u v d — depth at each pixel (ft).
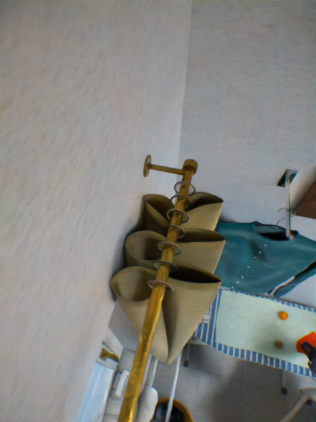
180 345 2.401
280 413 6.558
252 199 3.458
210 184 3.418
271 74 2.171
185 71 2.287
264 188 3.244
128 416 0.883
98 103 0.764
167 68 1.562
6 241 0.504
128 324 2.186
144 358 0.979
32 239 0.585
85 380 1.240
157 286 1.122
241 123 2.600
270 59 2.083
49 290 0.711
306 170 2.872
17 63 0.438
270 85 2.243
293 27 1.882
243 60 2.136
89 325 1.122
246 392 6.785
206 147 2.946
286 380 6.939
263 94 2.319
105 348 2.581
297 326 4.940
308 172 2.888
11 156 0.469
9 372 0.607
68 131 0.637
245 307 5.116
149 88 1.266
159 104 1.554
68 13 0.542
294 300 5.766
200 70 2.281
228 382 6.898
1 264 0.503
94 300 1.118
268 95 2.316
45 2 0.471
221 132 2.740
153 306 1.077
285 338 4.824
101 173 0.898
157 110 1.535
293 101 2.306
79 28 0.591
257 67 2.153
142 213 1.737
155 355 3.199
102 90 0.772
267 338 4.820
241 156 2.930
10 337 0.582
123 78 0.913
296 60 2.046
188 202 1.650
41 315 0.697
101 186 0.923
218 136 2.789
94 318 1.172
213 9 1.909
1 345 0.556
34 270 0.619
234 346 4.740
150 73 1.229
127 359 3.488
